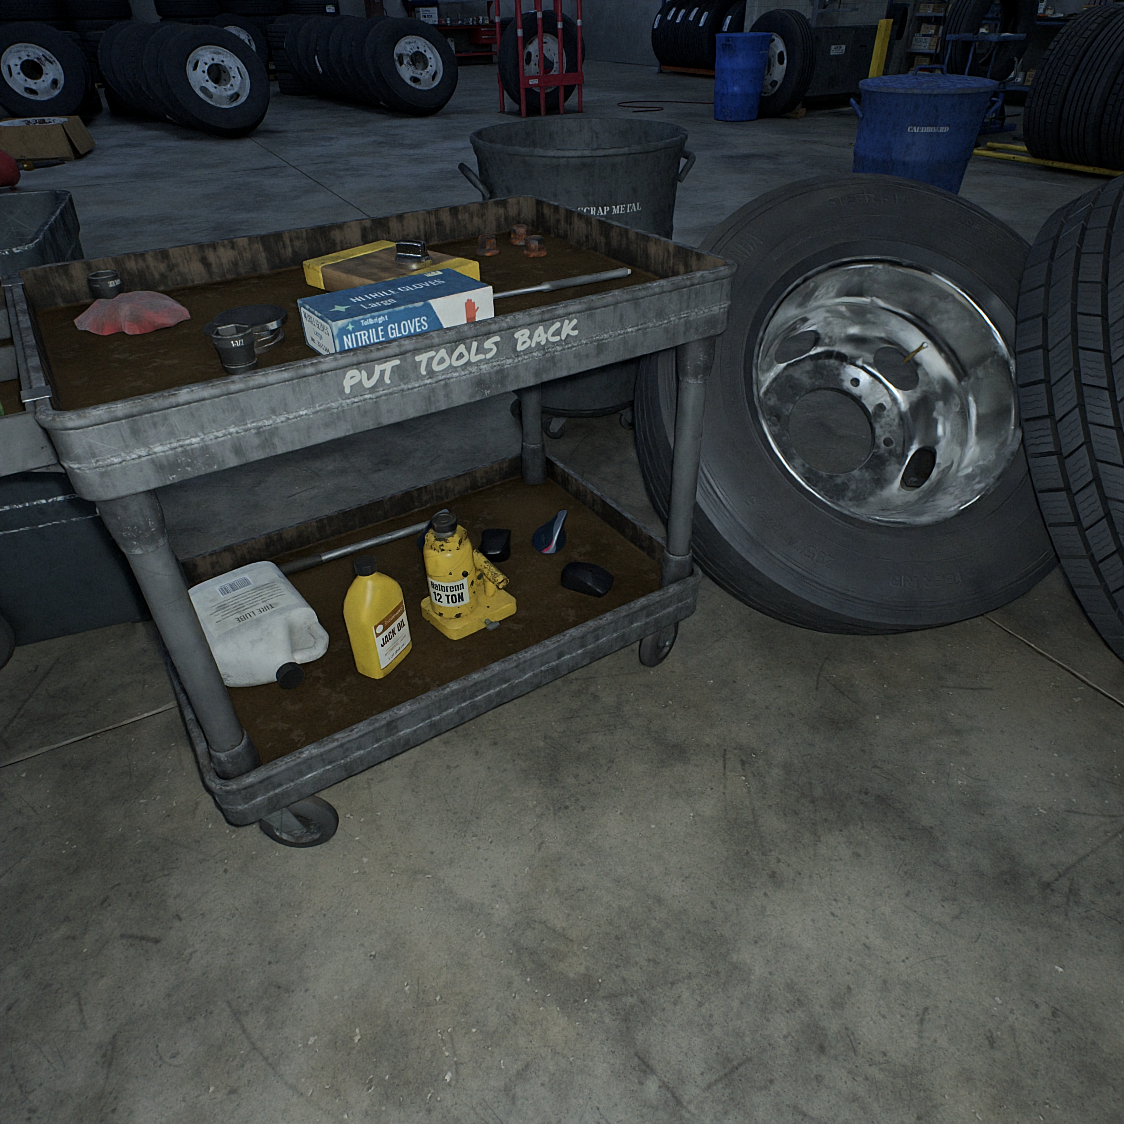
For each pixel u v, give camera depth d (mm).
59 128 7001
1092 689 1588
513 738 1508
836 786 1405
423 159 6940
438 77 9313
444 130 8424
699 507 1496
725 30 11955
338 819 1304
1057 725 1513
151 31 8430
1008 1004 1101
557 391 2349
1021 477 1568
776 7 8996
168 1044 1078
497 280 1336
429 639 1464
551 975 1143
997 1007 1098
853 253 1632
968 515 1553
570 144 2410
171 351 1088
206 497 2264
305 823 1279
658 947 1174
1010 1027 1077
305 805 1252
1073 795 1382
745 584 1582
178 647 992
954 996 1111
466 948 1177
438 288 1093
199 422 846
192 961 1170
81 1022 1103
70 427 776
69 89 8830
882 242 1630
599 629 1421
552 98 9417
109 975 1155
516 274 1363
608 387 2346
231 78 7937
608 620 1415
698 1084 1027
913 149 3639
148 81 8201
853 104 3751
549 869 1281
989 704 1560
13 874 1292
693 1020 1090
